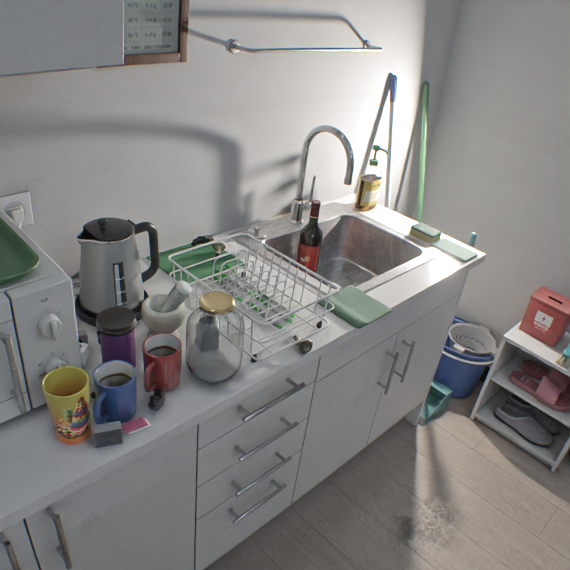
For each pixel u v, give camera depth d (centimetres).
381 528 185.0
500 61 206.6
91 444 97.1
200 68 140.7
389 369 178.3
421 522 188.4
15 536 91.4
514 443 225.6
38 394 99.9
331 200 208.2
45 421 100.3
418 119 226.9
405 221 199.0
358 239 199.1
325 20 163.5
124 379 105.0
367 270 199.3
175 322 118.7
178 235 162.8
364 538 181.0
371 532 183.3
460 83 222.2
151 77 131.9
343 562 172.5
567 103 193.1
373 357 164.4
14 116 112.7
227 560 169.1
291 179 187.3
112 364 103.1
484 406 237.7
